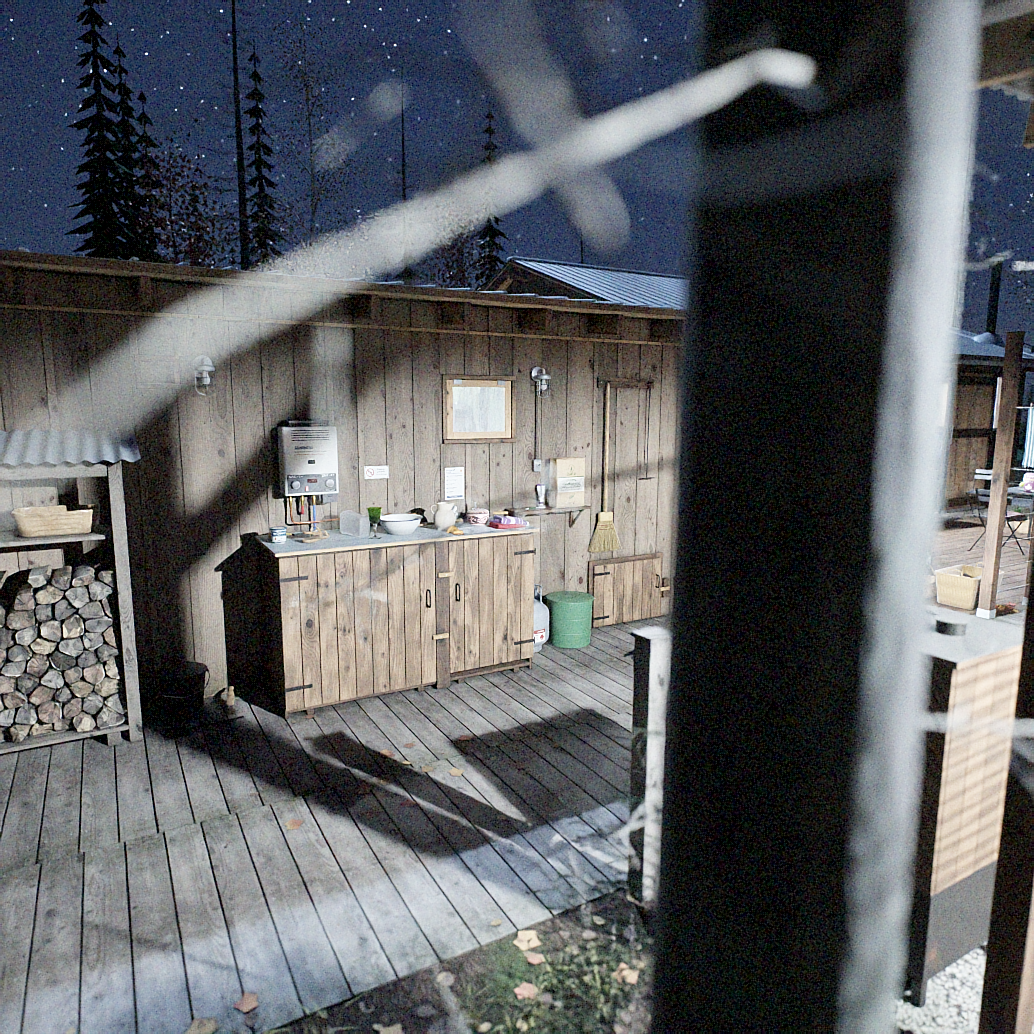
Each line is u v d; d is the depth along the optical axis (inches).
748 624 20.34
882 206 17.99
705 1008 22.57
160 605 163.27
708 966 22.33
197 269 145.04
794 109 18.21
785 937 20.91
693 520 21.63
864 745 20.03
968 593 245.00
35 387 146.27
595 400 214.10
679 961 23.48
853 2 17.40
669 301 405.95
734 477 20.15
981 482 485.95
